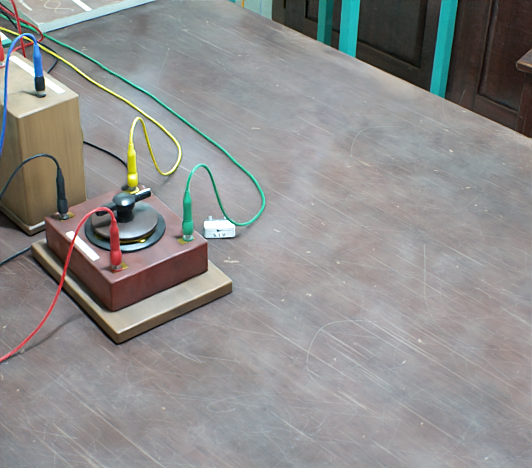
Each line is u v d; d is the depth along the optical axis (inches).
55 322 51.02
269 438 45.90
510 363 49.72
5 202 56.85
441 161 62.11
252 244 55.87
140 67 69.37
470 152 62.90
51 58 69.95
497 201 59.29
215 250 55.42
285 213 57.96
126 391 47.75
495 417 47.15
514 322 51.85
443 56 108.05
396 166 61.61
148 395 47.60
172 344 50.09
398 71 132.67
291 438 45.93
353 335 50.87
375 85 68.42
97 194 58.83
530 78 94.39
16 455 44.84
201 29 73.48
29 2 74.39
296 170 61.05
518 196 59.70
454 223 57.68
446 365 49.51
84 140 62.81
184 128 64.05
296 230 56.86
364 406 47.44
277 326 51.20
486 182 60.64
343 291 53.25
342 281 53.82
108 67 69.27
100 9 74.21
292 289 53.26
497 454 45.55
